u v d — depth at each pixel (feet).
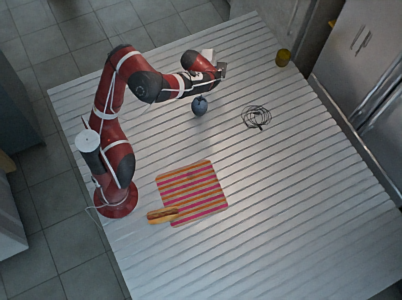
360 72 6.403
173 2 11.556
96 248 8.602
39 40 10.819
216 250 5.831
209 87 5.042
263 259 5.803
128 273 5.653
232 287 5.630
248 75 7.124
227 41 7.447
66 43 10.812
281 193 6.231
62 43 10.807
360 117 6.875
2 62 8.388
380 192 6.303
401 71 5.604
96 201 5.999
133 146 6.467
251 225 6.004
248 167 6.434
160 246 5.825
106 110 4.895
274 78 7.118
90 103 6.795
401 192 6.688
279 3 8.021
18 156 9.409
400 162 6.401
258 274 5.714
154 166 6.338
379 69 5.985
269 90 7.009
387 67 5.818
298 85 7.076
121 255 5.751
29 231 8.698
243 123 6.723
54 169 9.309
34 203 8.958
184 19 11.311
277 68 7.210
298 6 7.472
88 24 11.108
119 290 8.269
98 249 8.595
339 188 6.302
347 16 6.153
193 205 6.084
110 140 5.069
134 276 5.650
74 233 8.716
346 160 6.507
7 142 8.616
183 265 5.726
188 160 6.402
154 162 6.396
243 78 7.093
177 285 5.611
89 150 4.210
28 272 8.347
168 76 4.377
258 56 7.305
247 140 6.589
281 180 6.352
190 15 11.379
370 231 6.034
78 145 4.219
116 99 4.790
